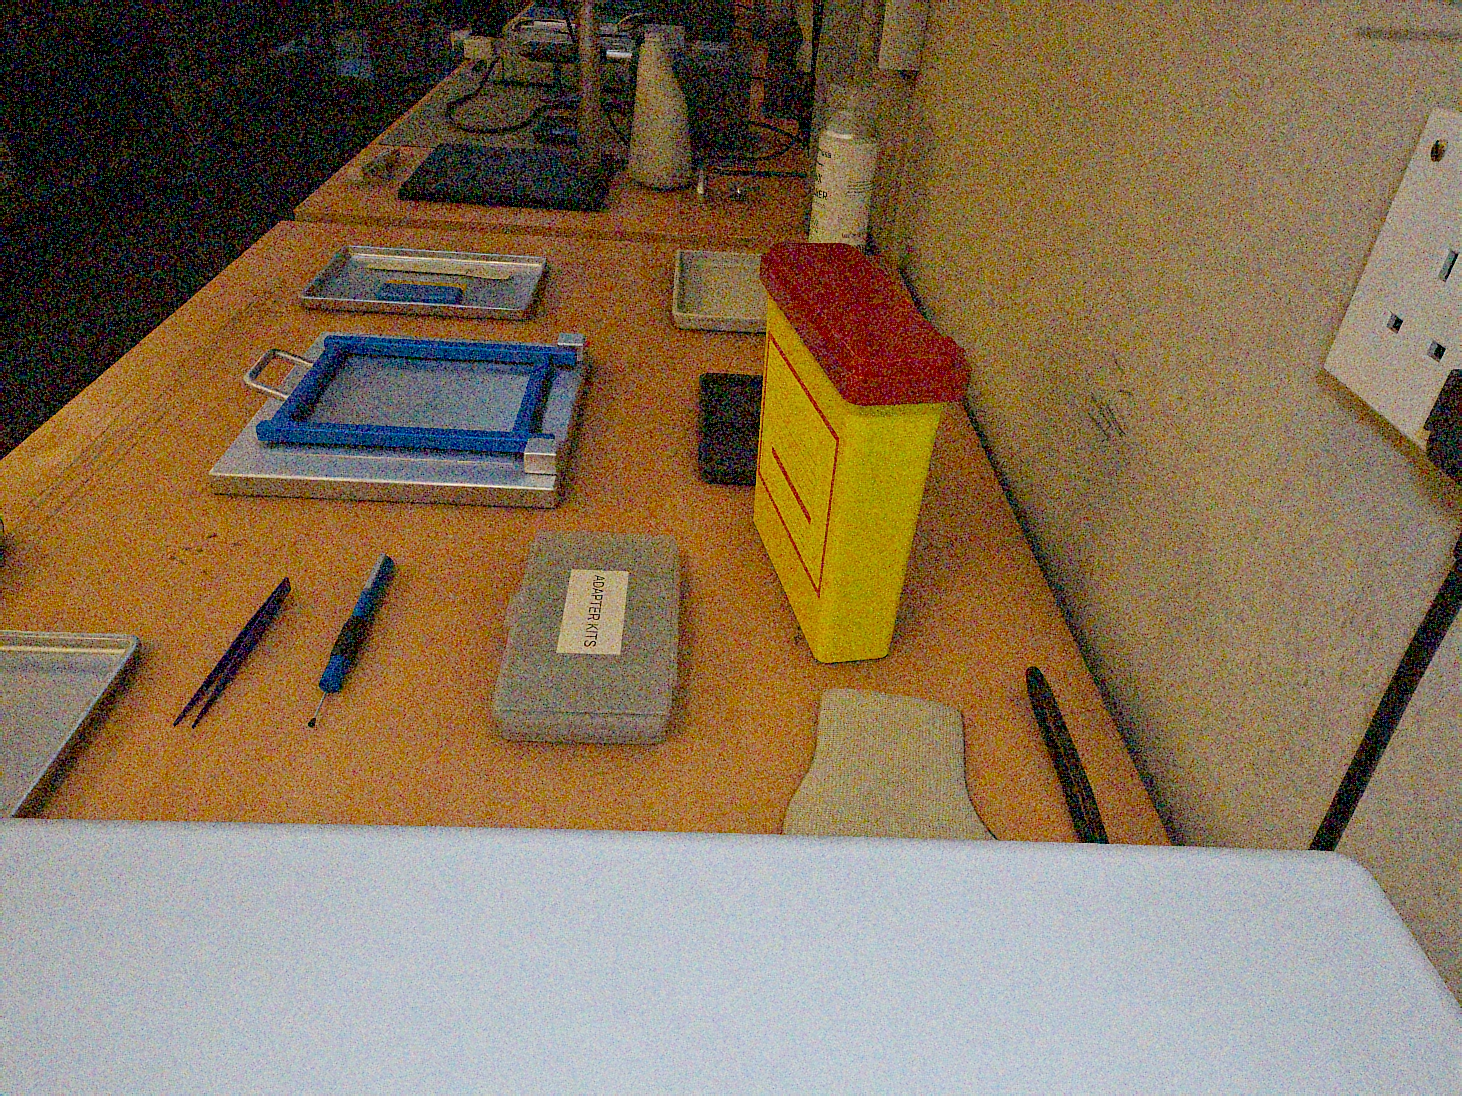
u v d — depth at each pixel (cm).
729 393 91.2
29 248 333.9
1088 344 67.6
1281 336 46.0
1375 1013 18.0
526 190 136.4
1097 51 68.4
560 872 19.3
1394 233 33.1
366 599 62.2
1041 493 75.1
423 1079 16.0
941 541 73.7
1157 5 59.8
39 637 57.5
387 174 143.3
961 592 68.6
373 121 510.7
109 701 55.2
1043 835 51.6
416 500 73.2
